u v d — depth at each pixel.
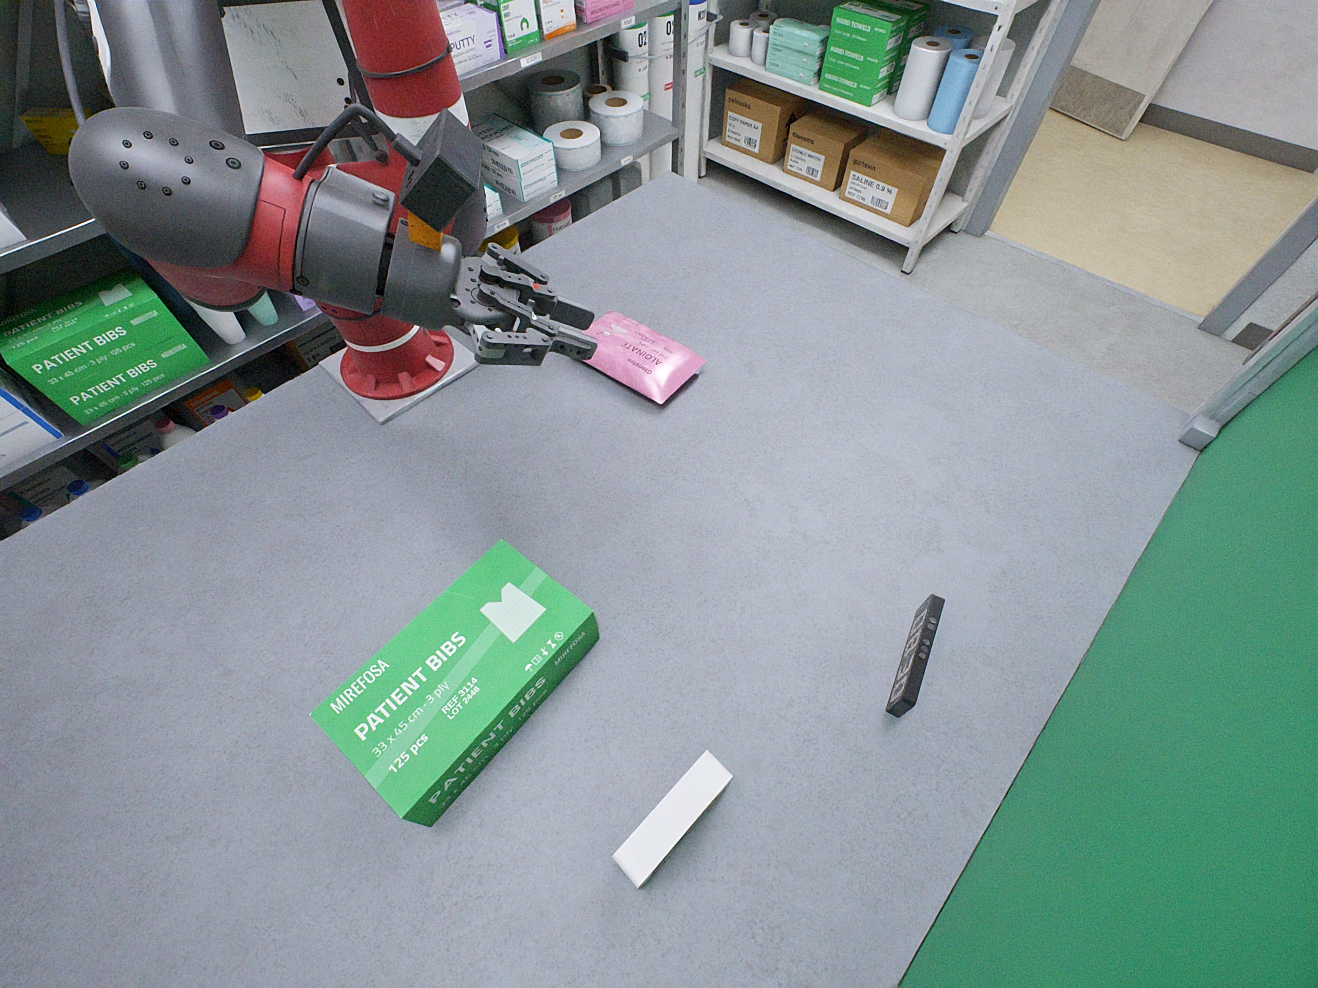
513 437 1.026
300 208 0.395
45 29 1.263
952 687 0.775
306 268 0.409
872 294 1.235
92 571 0.887
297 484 0.974
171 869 0.670
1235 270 2.471
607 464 0.990
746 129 2.702
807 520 0.923
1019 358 1.121
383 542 0.909
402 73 0.645
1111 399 1.059
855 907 0.642
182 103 0.476
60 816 0.702
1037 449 0.997
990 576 0.864
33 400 1.342
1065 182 2.878
